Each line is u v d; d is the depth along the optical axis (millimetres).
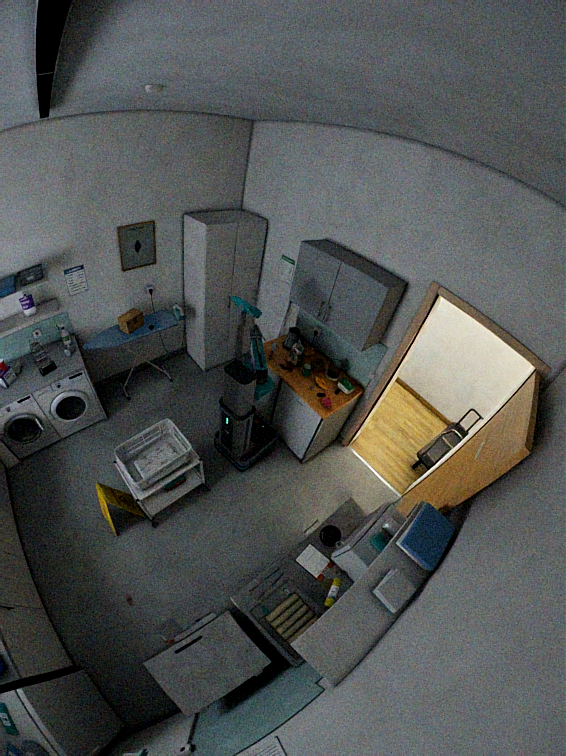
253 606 1284
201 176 2394
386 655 694
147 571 1978
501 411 1608
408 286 1956
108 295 2622
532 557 521
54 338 2425
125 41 323
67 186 1607
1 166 1059
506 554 661
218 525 2422
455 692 313
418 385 4050
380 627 879
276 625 1217
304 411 2629
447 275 1679
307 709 615
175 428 2180
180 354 3940
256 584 1396
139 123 1608
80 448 2631
